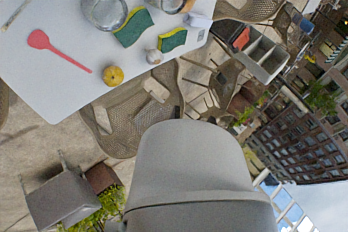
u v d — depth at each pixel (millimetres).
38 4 181
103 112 1664
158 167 70
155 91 2082
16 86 253
